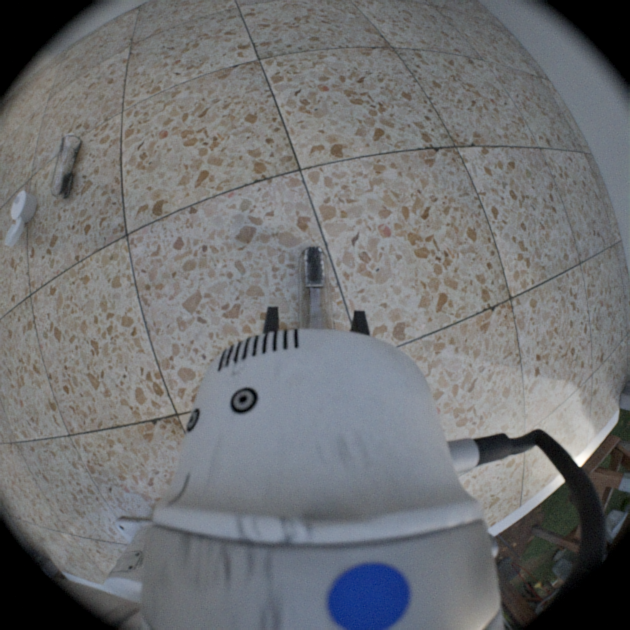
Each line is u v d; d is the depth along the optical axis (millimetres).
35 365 144
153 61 151
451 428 174
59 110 140
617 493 1267
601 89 123
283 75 163
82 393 150
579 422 192
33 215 142
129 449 153
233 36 158
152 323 156
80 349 150
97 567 142
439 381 173
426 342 172
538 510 1069
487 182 177
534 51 182
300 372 59
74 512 143
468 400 175
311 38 164
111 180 151
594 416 195
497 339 177
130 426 154
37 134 137
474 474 177
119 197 153
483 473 178
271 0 160
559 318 185
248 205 162
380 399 56
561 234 186
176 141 156
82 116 145
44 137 139
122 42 145
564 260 186
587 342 190
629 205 170
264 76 161
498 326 177
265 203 162
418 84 173
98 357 152
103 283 152
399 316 170
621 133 133
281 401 54
